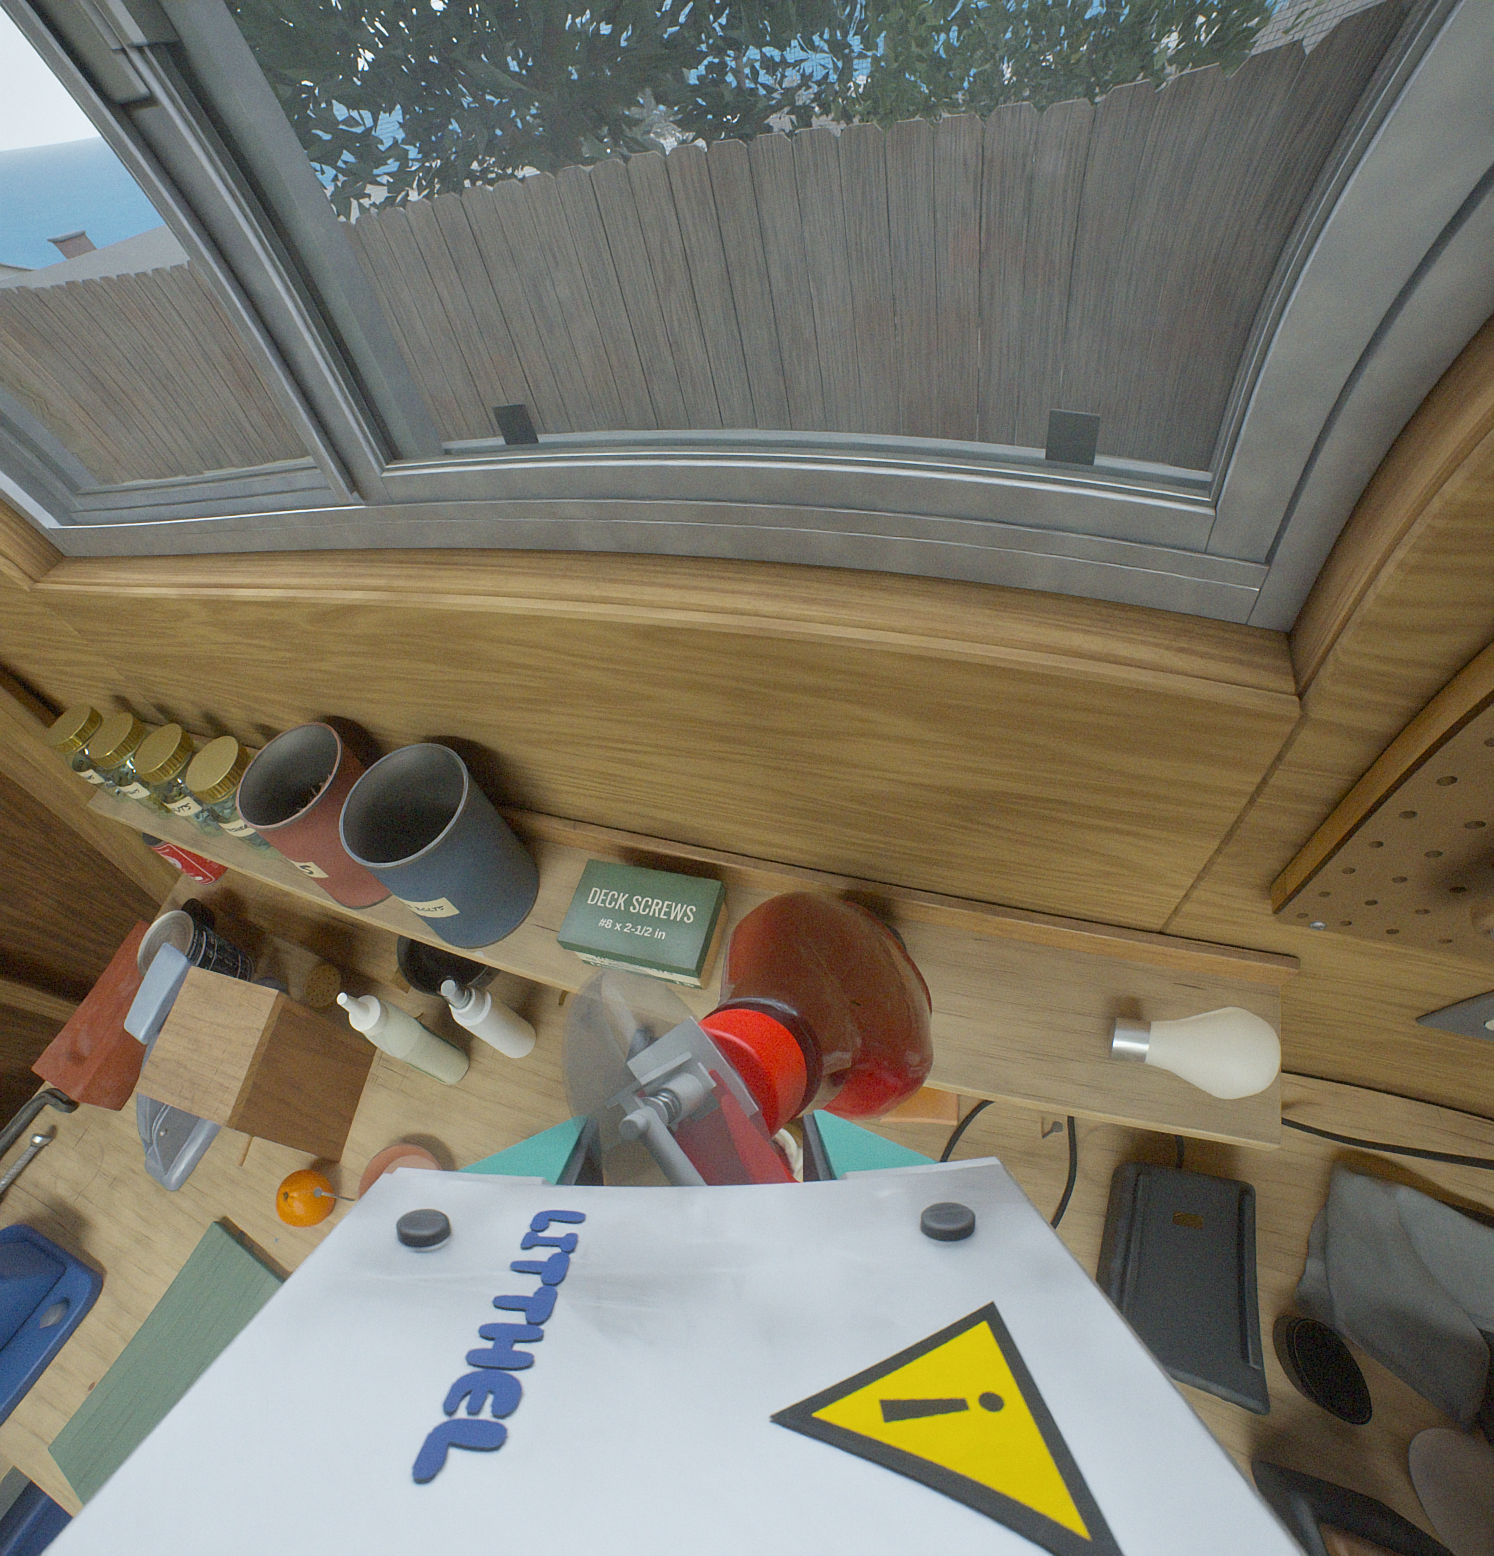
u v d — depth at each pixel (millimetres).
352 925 793
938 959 496
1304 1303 466
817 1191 84
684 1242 73
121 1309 610
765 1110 144
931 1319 57
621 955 490
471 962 769
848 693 362
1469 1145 504
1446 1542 405
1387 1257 456
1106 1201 540
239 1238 630
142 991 633
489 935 554
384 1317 57
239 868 658
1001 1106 607
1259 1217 504
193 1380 553
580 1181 117
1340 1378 425
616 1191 85
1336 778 288
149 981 636
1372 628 225
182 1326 580
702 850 544
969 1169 86
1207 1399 449
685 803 505
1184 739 307
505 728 500
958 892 487
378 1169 651
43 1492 940
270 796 564
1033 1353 51
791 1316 60
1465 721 221
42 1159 716
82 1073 702
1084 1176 556
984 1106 606
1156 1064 406
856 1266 67
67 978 1250
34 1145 713
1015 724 340
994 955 490
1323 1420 436
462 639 428
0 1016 1150
